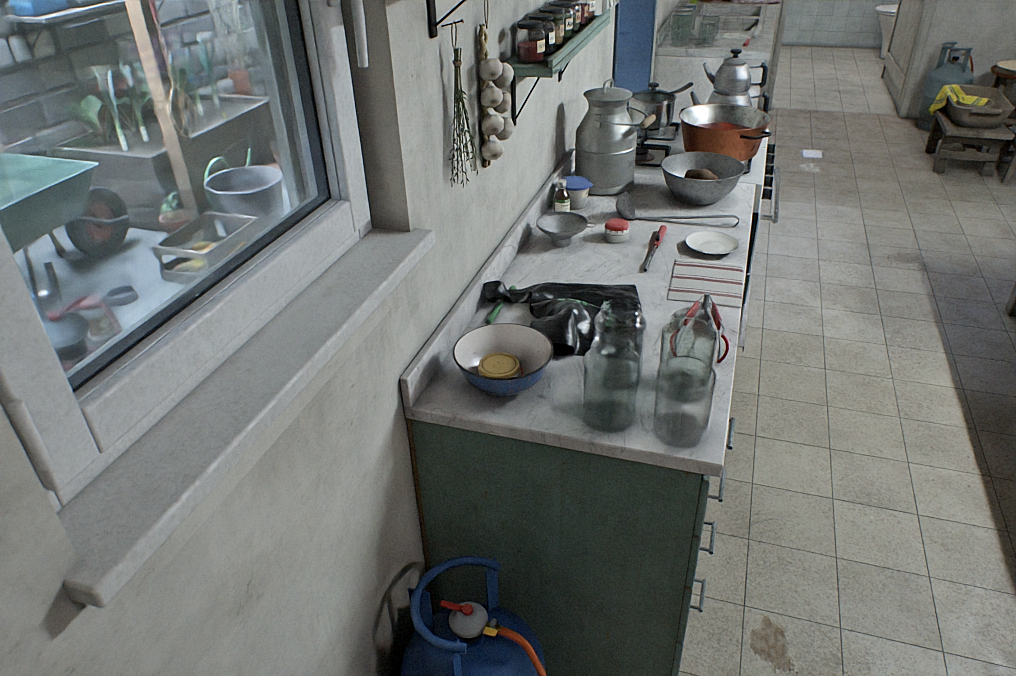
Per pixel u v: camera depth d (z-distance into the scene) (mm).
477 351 1544
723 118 2595
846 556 2197
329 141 1204
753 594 2093
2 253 670
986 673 1877
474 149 1634
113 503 808
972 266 3681
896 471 2490
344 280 1225
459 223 1612
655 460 1335
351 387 1241
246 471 989
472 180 1651
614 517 1451
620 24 3896
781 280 3609
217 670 992
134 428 885
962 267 3675
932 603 2054
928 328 3220
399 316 1384
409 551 1613
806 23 7760
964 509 2340
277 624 1124
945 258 3759
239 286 1007
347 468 1271
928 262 3728
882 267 3695
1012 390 2842
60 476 766
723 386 1488
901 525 2292
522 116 1938
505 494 1511
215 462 862
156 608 858
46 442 744
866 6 7519
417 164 1362
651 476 1366
